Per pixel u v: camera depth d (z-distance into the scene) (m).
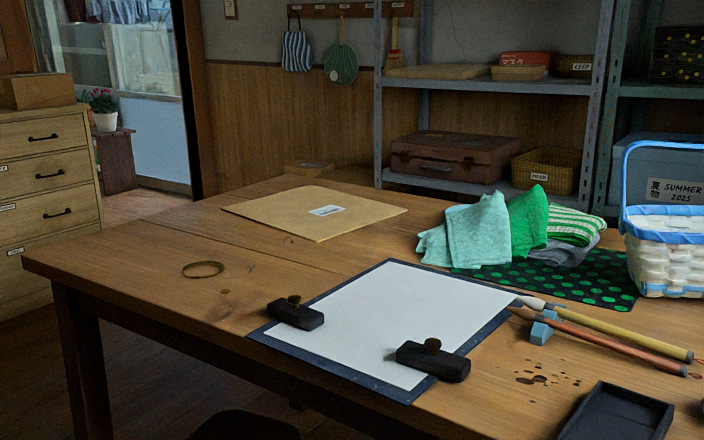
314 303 0.964
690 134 2.237
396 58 2.874
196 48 3.634
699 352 0.827
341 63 3.077
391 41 2.929
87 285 1.092
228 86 3.643
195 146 3.778
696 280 0.932
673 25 2.010
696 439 0.667
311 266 1.116
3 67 2.798
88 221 2.722
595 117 2.086
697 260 0.922
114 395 2.009
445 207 1.435
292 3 3.215
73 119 2.594
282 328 0.888
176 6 3.551
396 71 2.501
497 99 2.694
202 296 1.005
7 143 2.409
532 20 2.531
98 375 1.288
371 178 2.971
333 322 0.901
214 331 0.913
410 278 1.045
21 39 2.837
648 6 2.249
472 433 0.681
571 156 2.507
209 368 2.136
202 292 1.019
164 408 1.933
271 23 3.331
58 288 1.214
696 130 2.299
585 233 1.117
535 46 2.549
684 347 0.838
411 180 2.574
